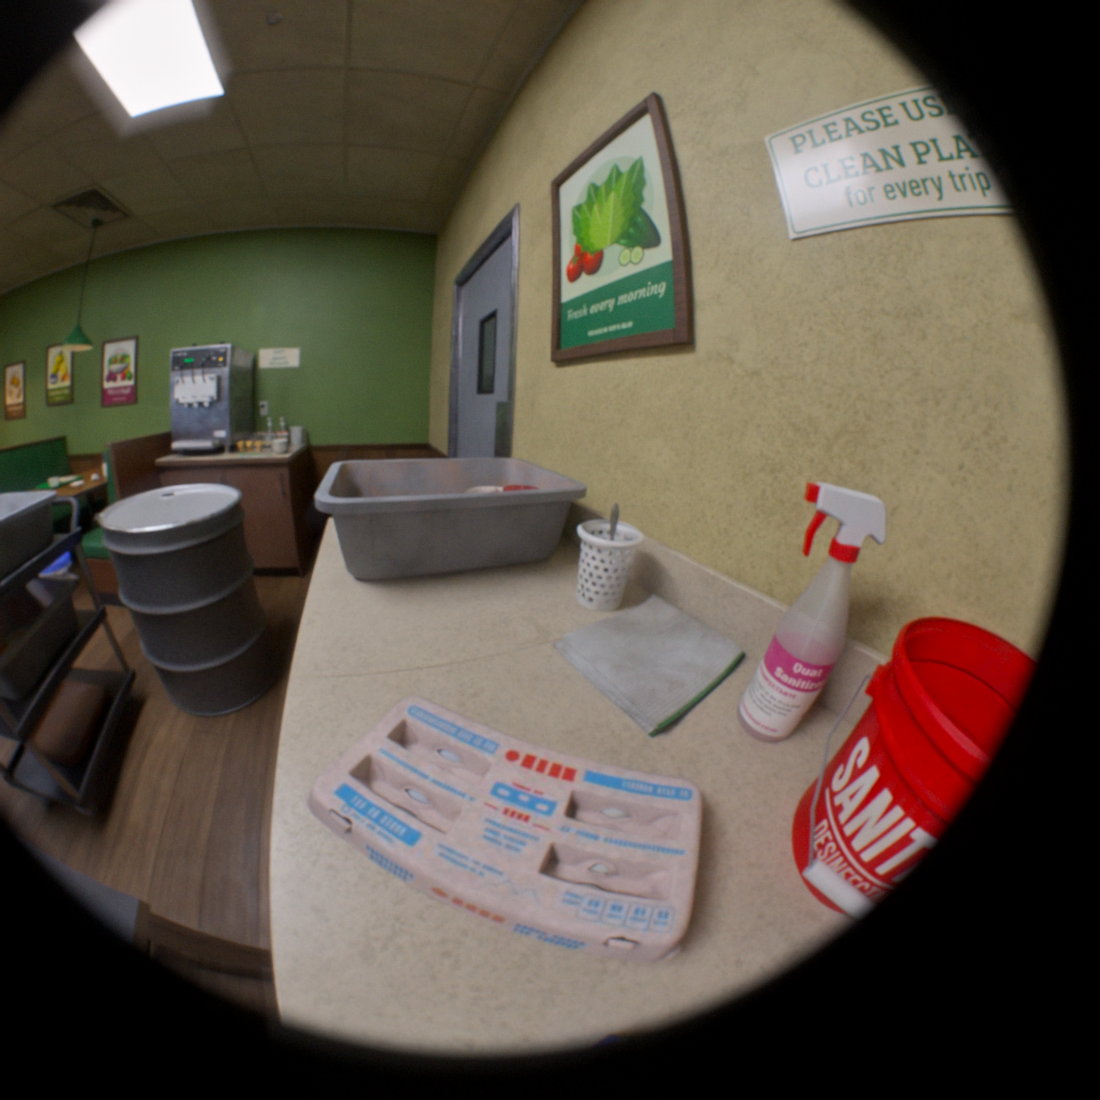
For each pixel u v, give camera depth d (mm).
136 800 359
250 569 1150
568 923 67
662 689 313
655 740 254
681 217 436
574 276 799
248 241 2056
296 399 2500
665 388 563
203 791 536
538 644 440
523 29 579
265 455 1879
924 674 84
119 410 1904
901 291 148
